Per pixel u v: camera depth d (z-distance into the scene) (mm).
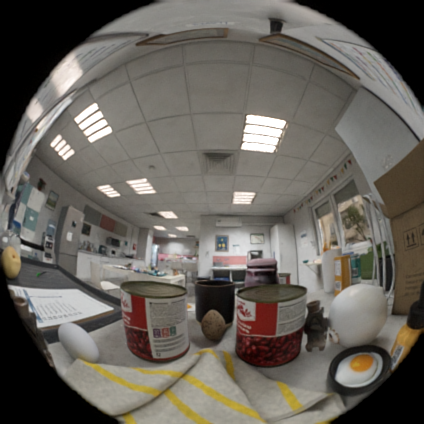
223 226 4022
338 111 766
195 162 1931
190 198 3104
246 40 290
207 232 3998
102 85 398
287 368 64
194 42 326
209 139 1508
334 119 902
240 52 449
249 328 106
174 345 95
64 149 828
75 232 1730
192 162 1926
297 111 983
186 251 7986
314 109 885
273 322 96
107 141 1171
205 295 200
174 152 1685
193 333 163
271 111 1061
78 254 1801
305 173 2052
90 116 669
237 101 985
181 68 579
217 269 3100
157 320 97
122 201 3056
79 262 1789
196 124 1268
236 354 107
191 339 142
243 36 208
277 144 1545
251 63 556
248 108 1062
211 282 275
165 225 5402
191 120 1206
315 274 2318
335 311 85
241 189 2729
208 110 1094
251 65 577
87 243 2296
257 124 1266
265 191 2776
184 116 1141
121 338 91
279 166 1967
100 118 785
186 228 5879
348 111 408
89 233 2644
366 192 1111
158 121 1141
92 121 761
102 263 2694
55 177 1155
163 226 5566
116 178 2050
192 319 221
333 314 86
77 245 1762
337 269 255
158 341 86
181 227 5734
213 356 83
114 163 1651
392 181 66
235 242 3918
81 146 1006
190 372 62
